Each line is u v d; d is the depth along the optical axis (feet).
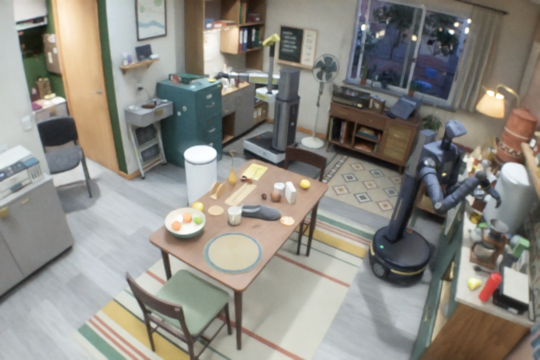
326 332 7.455
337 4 13.041
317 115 15.029
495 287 4.653
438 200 6.276
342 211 11.526
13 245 6.905
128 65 10.045
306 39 14.456
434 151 6.948
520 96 10.259
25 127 7.769
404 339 7.313
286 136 12.781
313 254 9.653
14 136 7.558
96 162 13.060
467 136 12.831
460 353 5.443
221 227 6.716
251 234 6.613
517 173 5.910
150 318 5.900
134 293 5.472
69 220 9.910
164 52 11.545
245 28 13.790
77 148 10.777
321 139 16.309
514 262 5.634
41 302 7.167
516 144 7.564
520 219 5.974
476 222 6.621
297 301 8.183
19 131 7.654
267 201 7.580
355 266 9.332
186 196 11.591
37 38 11.273
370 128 14.089
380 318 7.841
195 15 11.439
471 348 5.261
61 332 6.593
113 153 11.850
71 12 9.681
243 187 7.976
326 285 8.684
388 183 13.289
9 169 6.724
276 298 8.221
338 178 13.322
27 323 6.574
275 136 12.913
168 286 6.428
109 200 11.008
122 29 9.560
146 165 12.367
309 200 7.729
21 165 6.957
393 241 8.978
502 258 5.643
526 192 5.625
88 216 10.185
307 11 13.820
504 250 5.945
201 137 12.216
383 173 13.944
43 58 11.870
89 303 7.427
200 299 6.247
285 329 7.457
